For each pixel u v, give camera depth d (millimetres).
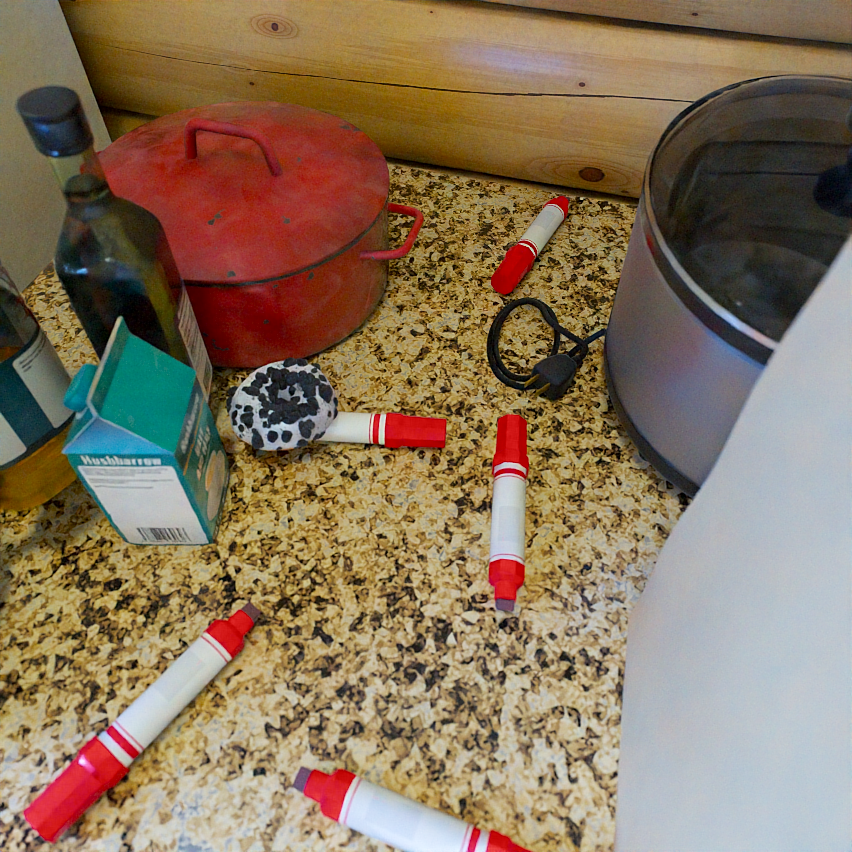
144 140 644
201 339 550
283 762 436
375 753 439
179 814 419
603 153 761
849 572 200
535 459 575
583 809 422
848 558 201
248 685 464
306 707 455
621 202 819
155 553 521
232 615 474
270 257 553
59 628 486
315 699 458
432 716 453
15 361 460
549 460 575
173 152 621
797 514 243
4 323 531
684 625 350
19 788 427
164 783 429
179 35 793
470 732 447
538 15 697
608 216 773
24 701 457
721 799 260
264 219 569
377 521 539
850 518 204
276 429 529
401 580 509
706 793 278
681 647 351
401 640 482
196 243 556
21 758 437
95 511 542
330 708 455
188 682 442
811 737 202
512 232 755
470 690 463
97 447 432
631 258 521
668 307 457
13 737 444
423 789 427
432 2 714
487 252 734
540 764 436
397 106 782
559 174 803
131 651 477
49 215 791
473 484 560
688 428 487
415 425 562
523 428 566
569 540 530
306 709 455
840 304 239
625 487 559
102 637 483
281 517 540
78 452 433
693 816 289
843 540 206
